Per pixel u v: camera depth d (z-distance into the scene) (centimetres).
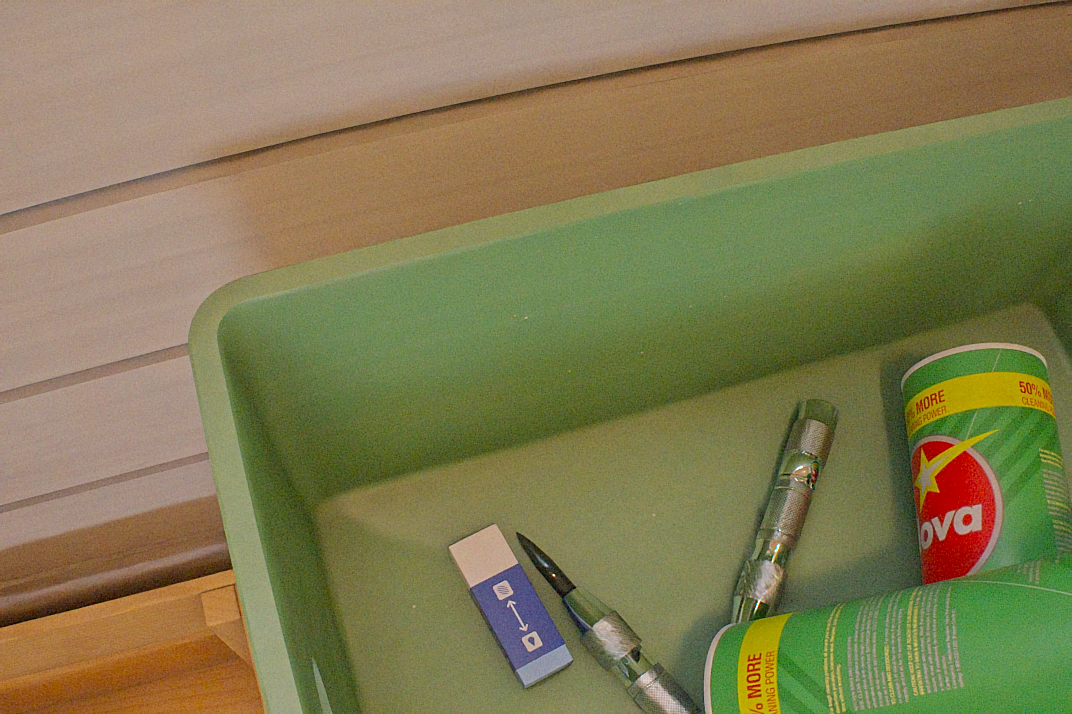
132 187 35.9
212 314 30.2
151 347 45.1
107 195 35.7
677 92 40.4
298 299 31.1
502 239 31.9
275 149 36.8
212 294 30.6
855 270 41.5
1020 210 41.4
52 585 67.3
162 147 34.2
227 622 57.0
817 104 44.1
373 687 41.8
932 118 47.9
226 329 30.5
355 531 44.6
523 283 34.5
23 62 28.7
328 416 38.6
